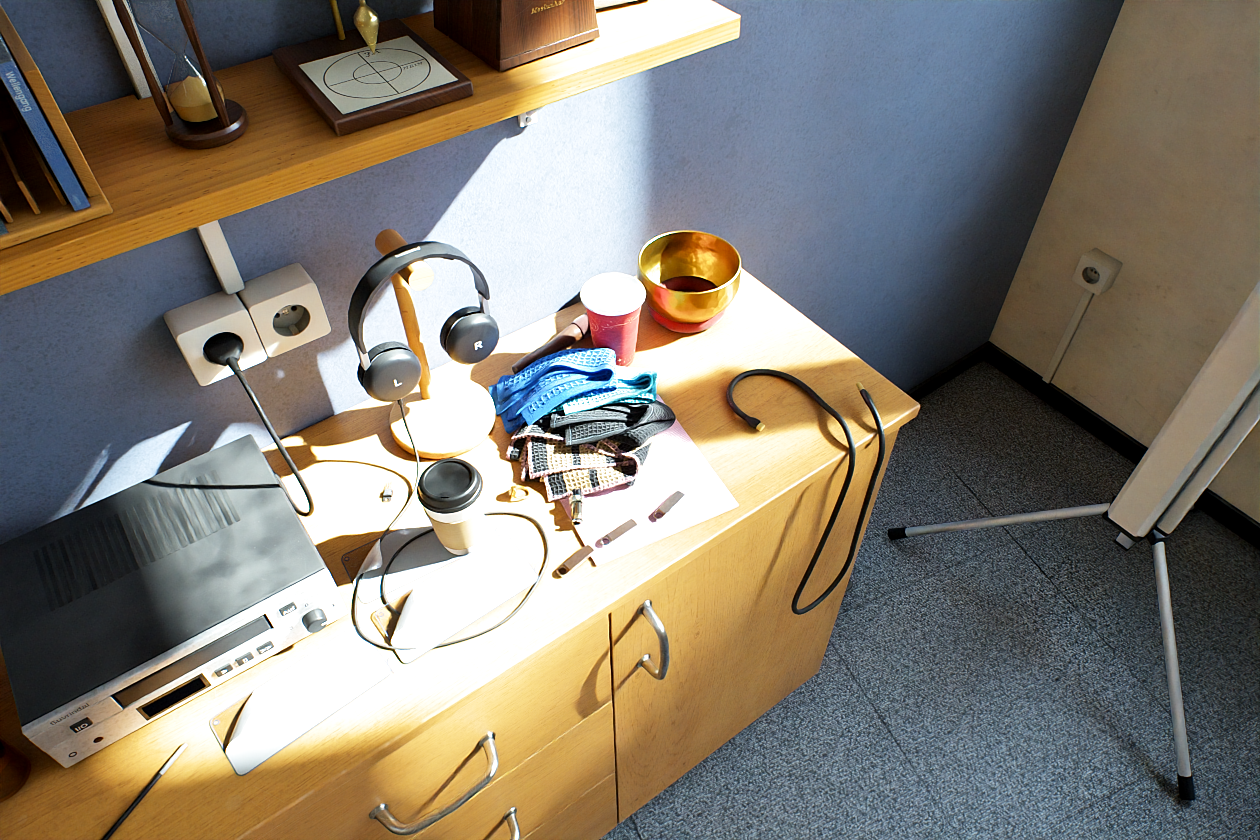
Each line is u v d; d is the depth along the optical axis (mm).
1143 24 1639
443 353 1145
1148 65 1663
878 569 1875
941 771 1587
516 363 1126
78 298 822
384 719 828
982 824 1525
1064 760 1600
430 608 900
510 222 1080
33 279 603
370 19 695
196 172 660
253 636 829
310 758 804
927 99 1456
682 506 992
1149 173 1751
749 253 1417
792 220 1434
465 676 857
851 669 1721
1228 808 1543
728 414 1091
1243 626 1782
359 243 969
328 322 954
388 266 878
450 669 862
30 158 659
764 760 1601
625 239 1222
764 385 1125
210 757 804
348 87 719
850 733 1635
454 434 1048
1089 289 1928
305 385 1042
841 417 1064
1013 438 2124
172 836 758
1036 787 1568
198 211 643
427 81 726
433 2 806
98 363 872
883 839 1509
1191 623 1787
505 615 902
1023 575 1864
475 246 1069
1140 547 1912
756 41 1144
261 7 765
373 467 1035
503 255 1105
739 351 1168
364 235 966
